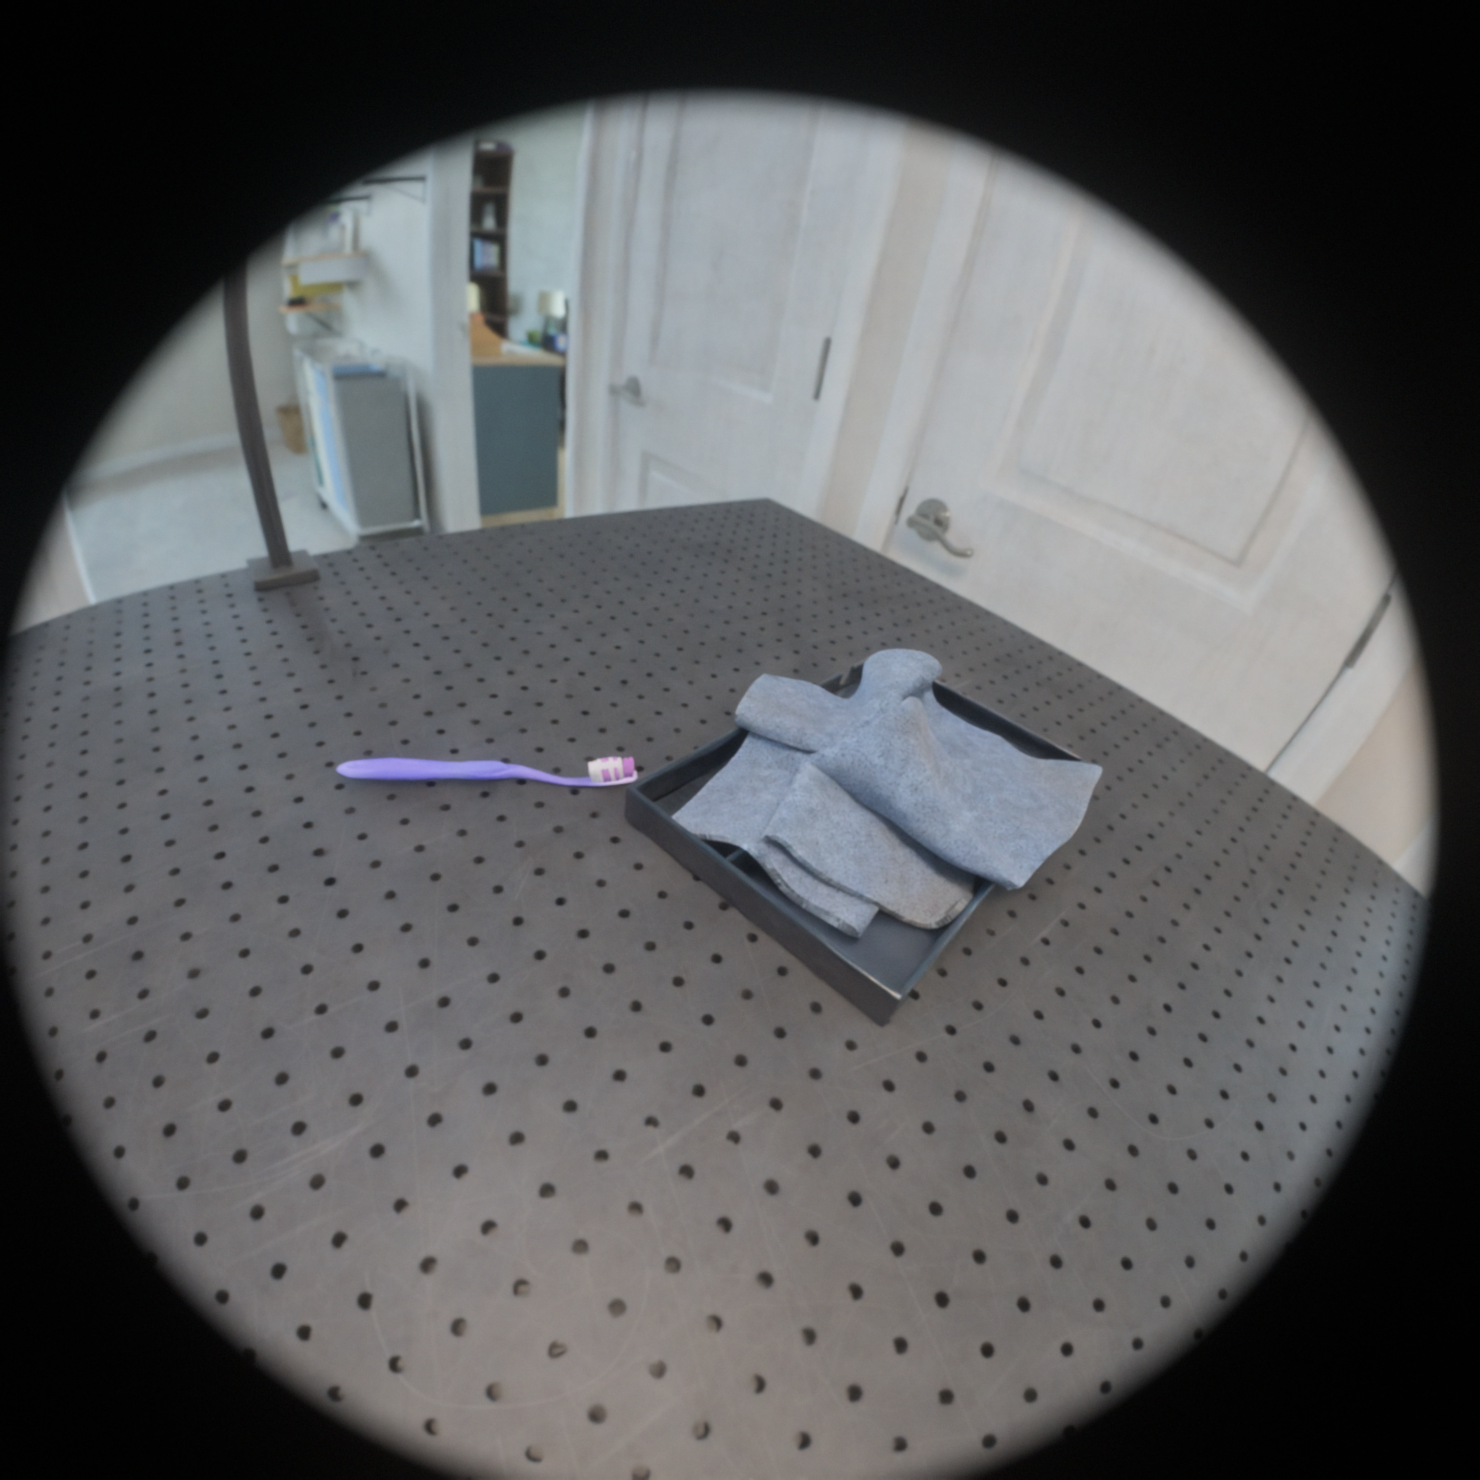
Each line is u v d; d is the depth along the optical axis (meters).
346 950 0.299
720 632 0.598
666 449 1.366
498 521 3.120
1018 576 0.867
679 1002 0.306
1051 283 0.680
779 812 0.353
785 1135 0.265
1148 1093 0.299
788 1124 0.269
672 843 0.367
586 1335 0.201
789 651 0.589
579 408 1.569
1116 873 0.421
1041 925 0.376
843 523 1.072
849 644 0.617
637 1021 0.295
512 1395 0.183
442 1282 0.206
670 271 1.159
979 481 0.859
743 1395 0.193
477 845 0.361
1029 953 0.358
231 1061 0.249
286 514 2.925
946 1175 0.260
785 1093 0.279
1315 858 0.472
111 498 2.982
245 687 0.439
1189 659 0.727
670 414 1.314
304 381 3.795
